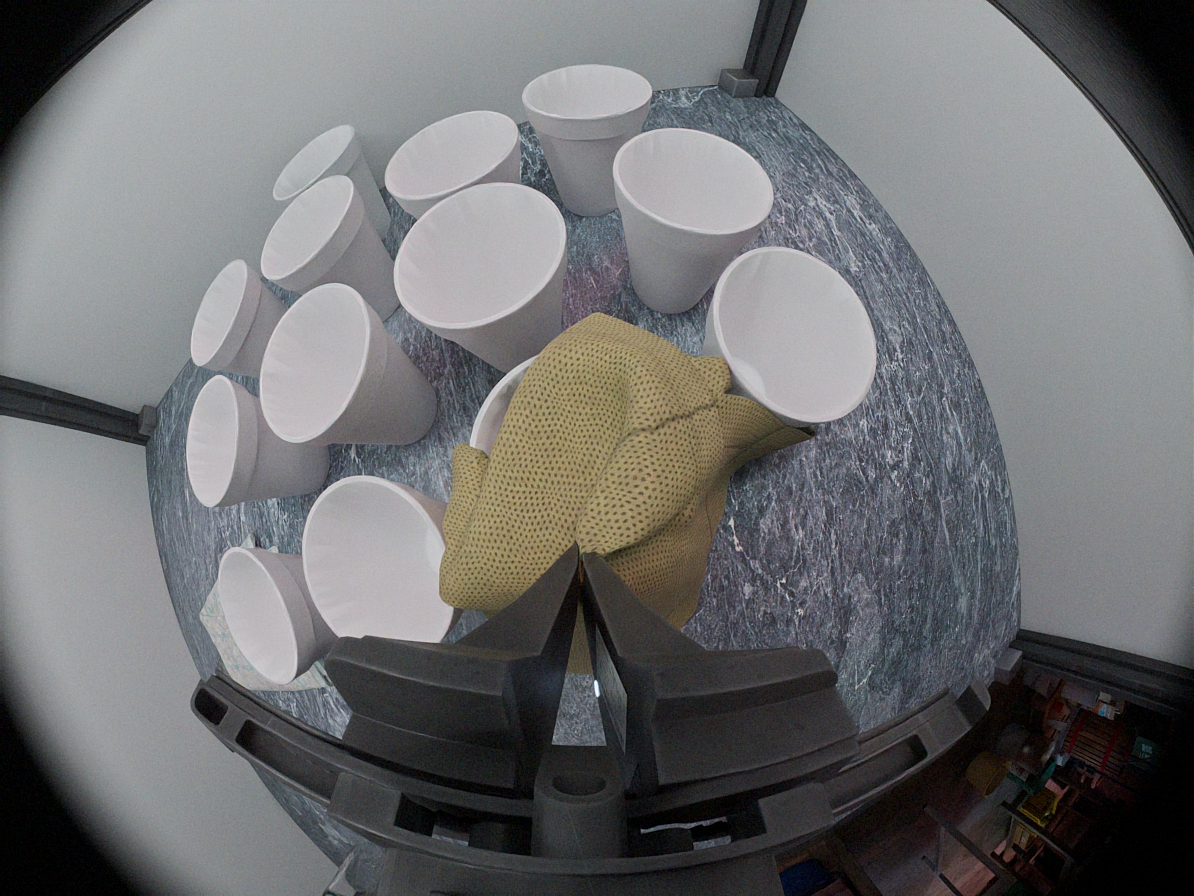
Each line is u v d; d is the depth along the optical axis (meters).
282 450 0.221
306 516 0.289
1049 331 0.166
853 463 0.291
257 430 0.189
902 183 0.285
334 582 0.171
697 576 0.204
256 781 0.195
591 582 0.094
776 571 0.278
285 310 0.255
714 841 0.220
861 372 0.175
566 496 0.148
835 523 0.283
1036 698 0.656
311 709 0.250
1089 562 0.123
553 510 0.145
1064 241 0.104
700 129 0.356
